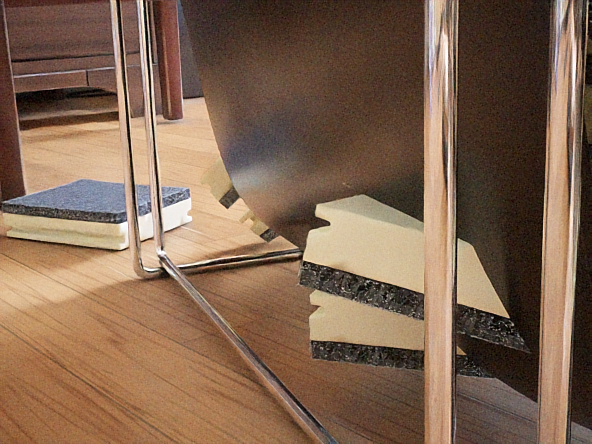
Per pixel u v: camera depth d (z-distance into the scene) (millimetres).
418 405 371
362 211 287
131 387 400
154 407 379
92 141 1153
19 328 481
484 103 232
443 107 179
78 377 414
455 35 177
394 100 278
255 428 357
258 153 445
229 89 452
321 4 306
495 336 264
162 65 1283
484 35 223
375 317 337
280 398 359
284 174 417
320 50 320
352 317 341
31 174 936
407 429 351
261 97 406
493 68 225
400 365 338
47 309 510
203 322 479
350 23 289
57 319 492
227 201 582
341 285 281
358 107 306
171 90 1288
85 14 1304
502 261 251
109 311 502
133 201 541
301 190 402
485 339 265
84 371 420
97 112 1476
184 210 688
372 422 358
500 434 344
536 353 257
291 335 455
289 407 350
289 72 359
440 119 180
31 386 406
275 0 346
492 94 228
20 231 671
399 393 383
